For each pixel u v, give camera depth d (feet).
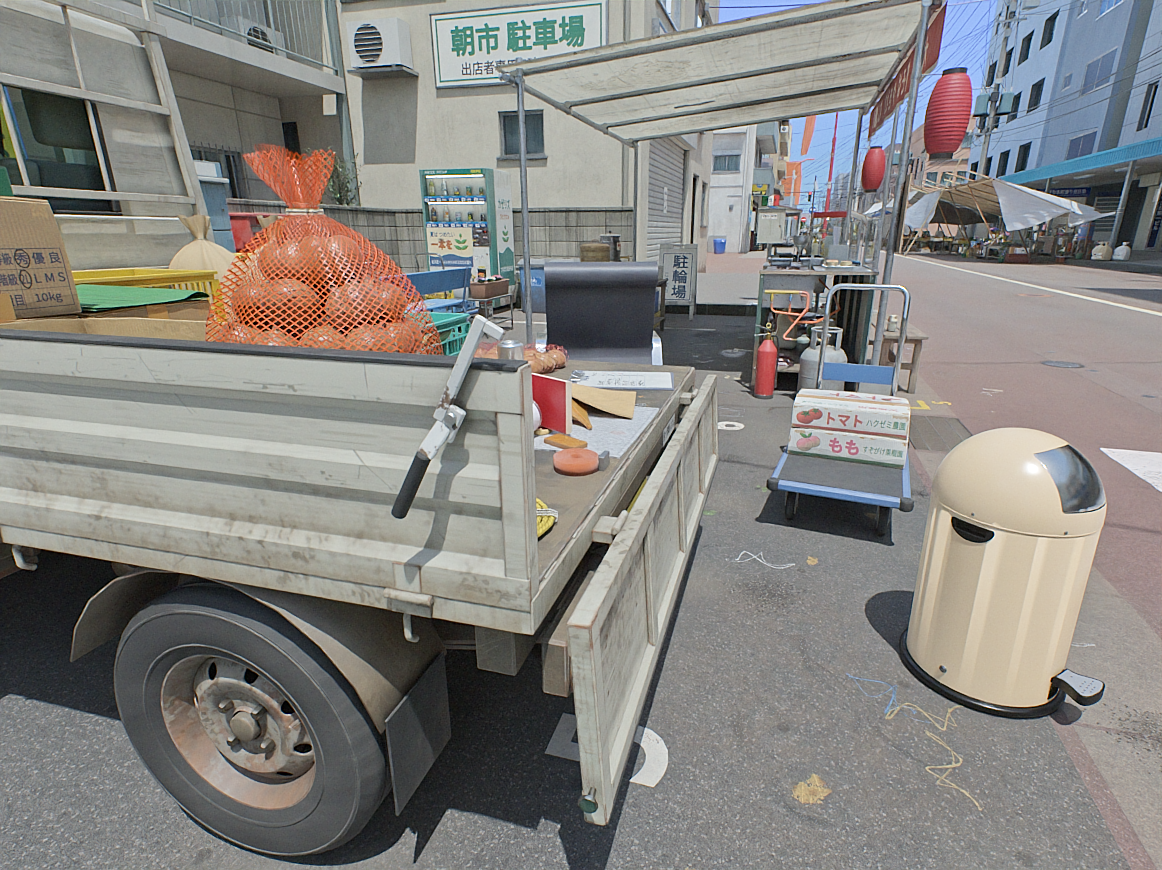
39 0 6.395
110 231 7.136
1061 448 4.552
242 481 2.856
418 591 2.696
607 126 20.639
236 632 3.228
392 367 2.409
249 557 2.934
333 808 3.419
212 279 6.858
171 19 21.922
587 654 2.560
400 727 3.239
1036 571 4.501
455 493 2.518
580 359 8.985
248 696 3.560
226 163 28.728
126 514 3.103
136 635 3.465
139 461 2.967
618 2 26.348
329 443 2.655
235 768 3.816
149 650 3.466
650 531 3.637
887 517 7.506
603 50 13.000
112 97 6.911
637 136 23.462
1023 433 4.703
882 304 13.014
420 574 2.673
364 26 28.401
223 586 3.384
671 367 6.833
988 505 4.547
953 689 5.017
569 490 3.592
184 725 3.753
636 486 4.414
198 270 6.914
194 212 8.002
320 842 3.554
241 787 3.762
